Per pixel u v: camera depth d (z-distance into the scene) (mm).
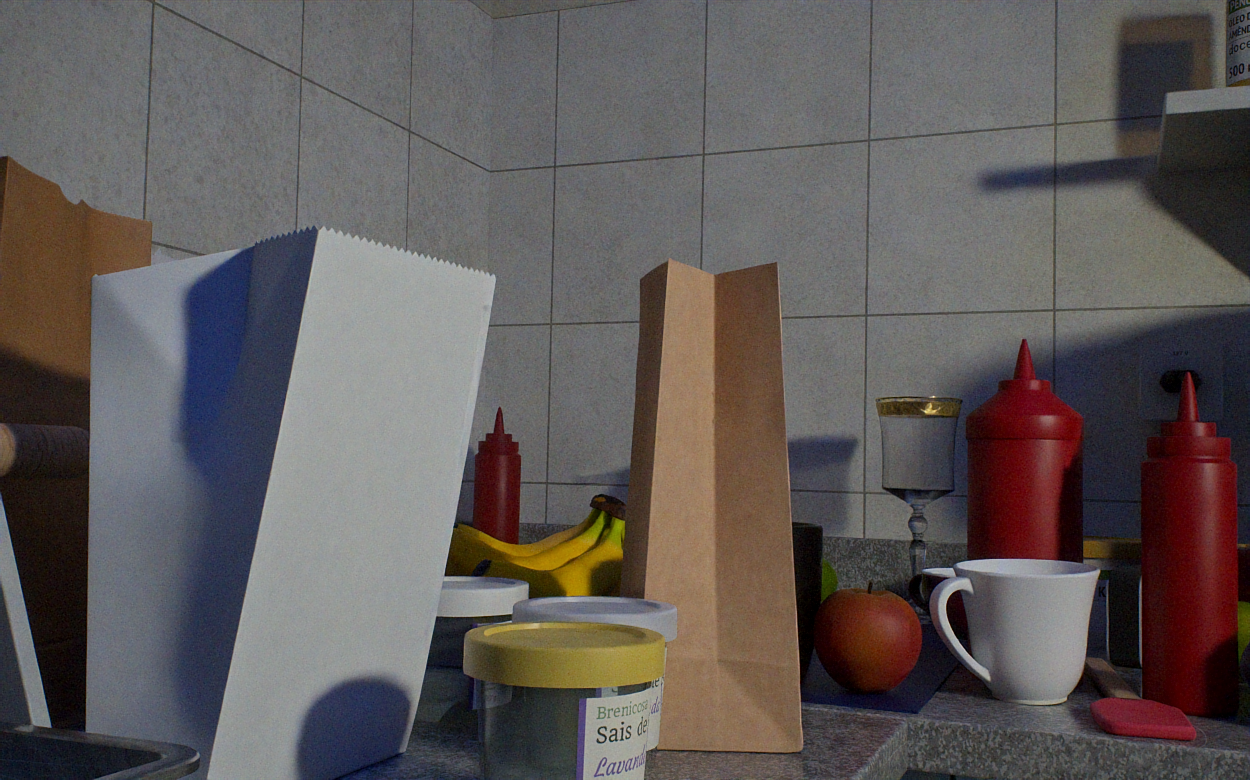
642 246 1490
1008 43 1341
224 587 471
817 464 1391
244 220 1133
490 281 581
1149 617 768
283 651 491
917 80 1376
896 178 1378
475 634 473
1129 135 1289
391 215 1362
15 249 593
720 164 1458
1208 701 742
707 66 1472
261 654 479
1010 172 1332
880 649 751
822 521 1385
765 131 1440
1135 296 1277
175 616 483
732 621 627
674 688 619
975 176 1346
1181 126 1108
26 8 908
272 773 501
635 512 670
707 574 633
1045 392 859
